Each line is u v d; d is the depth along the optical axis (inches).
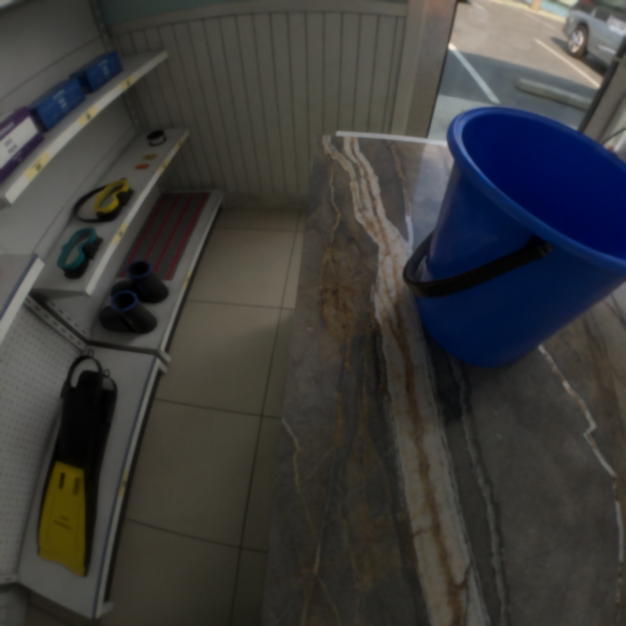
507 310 12.29
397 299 19.54
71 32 28.47
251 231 62.63
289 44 37.55
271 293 54.89
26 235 31.06
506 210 8.84
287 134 50.86
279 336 50.74
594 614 9.70
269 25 35.20
